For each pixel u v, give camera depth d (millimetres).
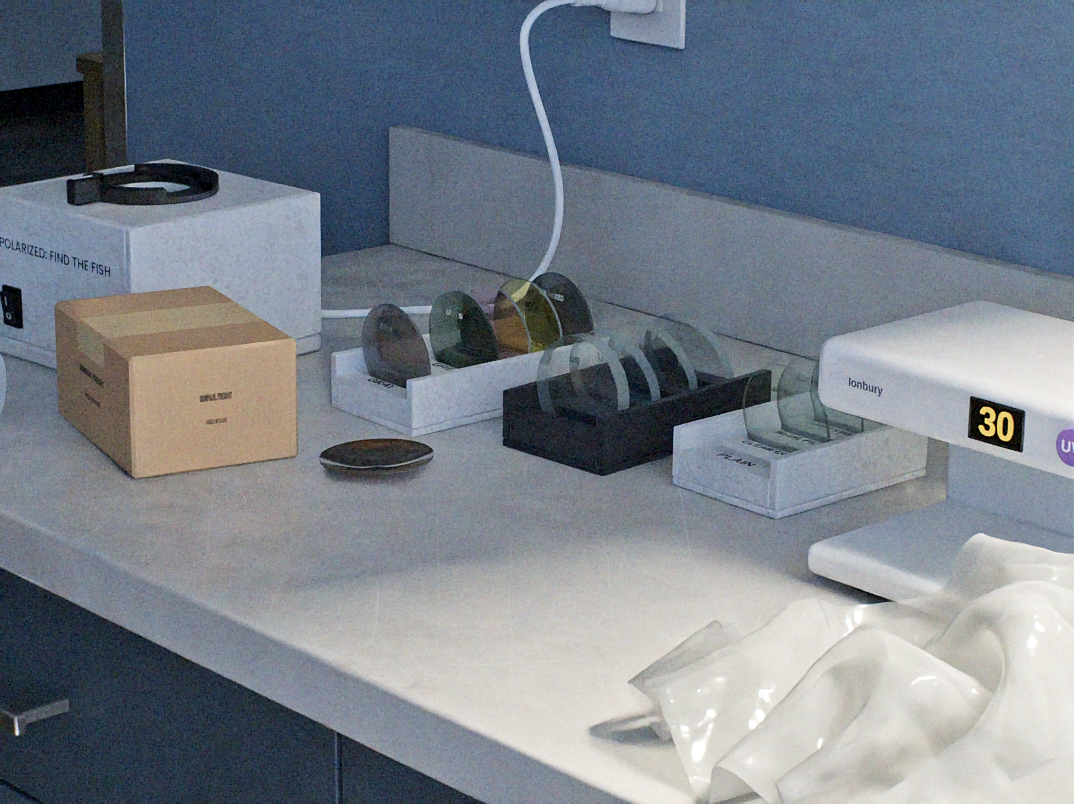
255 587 1346
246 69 2196
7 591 1507
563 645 1277
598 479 1520
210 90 2238
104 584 1389
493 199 1971
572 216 1912
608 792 1124
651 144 1866
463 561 1387
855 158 1731
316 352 1768
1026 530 1378
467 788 1194
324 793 1313
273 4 2153
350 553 1396
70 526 1430
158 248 1651
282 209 1720
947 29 1656
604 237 1891
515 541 1418
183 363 1501
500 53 1964
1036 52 1610
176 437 1510
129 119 2334
